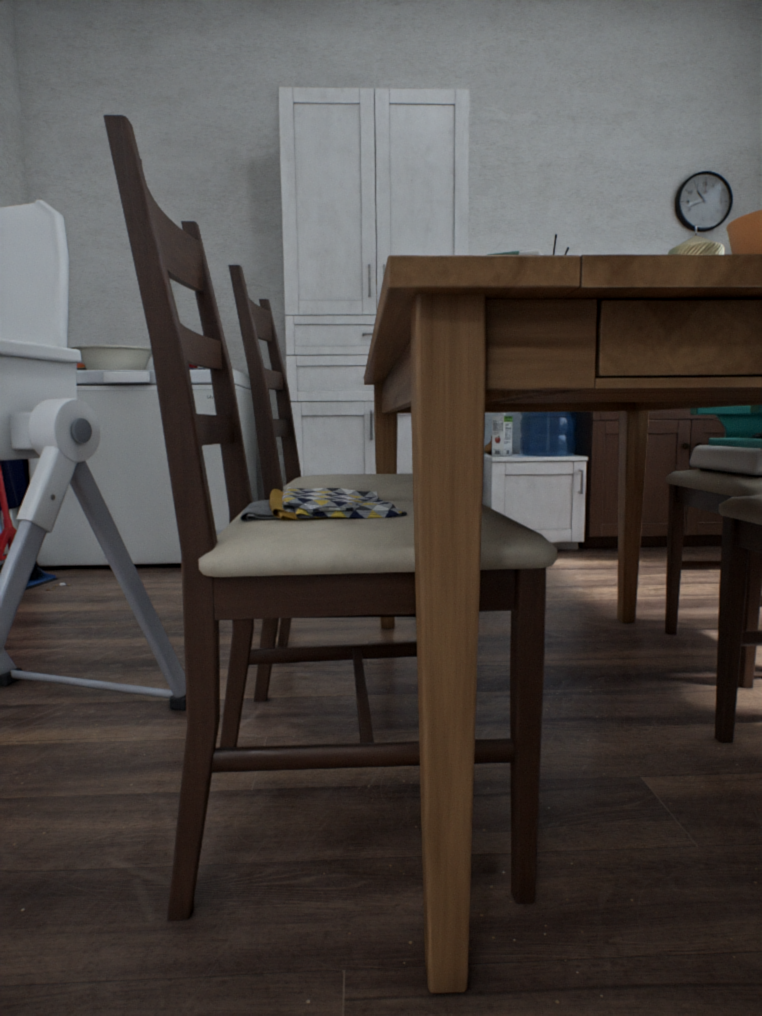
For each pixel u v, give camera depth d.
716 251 0.852
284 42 3.148
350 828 1.004
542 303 0.630
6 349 1.050
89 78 3.130
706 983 0.722
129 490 2.801
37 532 1.006
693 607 2.180
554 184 3.285
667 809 1.045
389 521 0.882
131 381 2.712
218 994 0.714
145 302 0.725
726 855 0.933
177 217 3.226
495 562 0.773
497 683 1.558
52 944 0.785
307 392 2.919
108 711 1.426
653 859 0.926
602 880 0.885
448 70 3.196
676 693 1.491
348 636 1.915
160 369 0.735
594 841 0.967
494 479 3.056
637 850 0.946
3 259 1.255
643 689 1.515
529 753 0.814
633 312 0.633
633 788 1.106
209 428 0.993
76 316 3.264
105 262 3.238
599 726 1.332
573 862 0.921
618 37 3.211
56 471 1.035
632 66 3.231
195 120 3.174
